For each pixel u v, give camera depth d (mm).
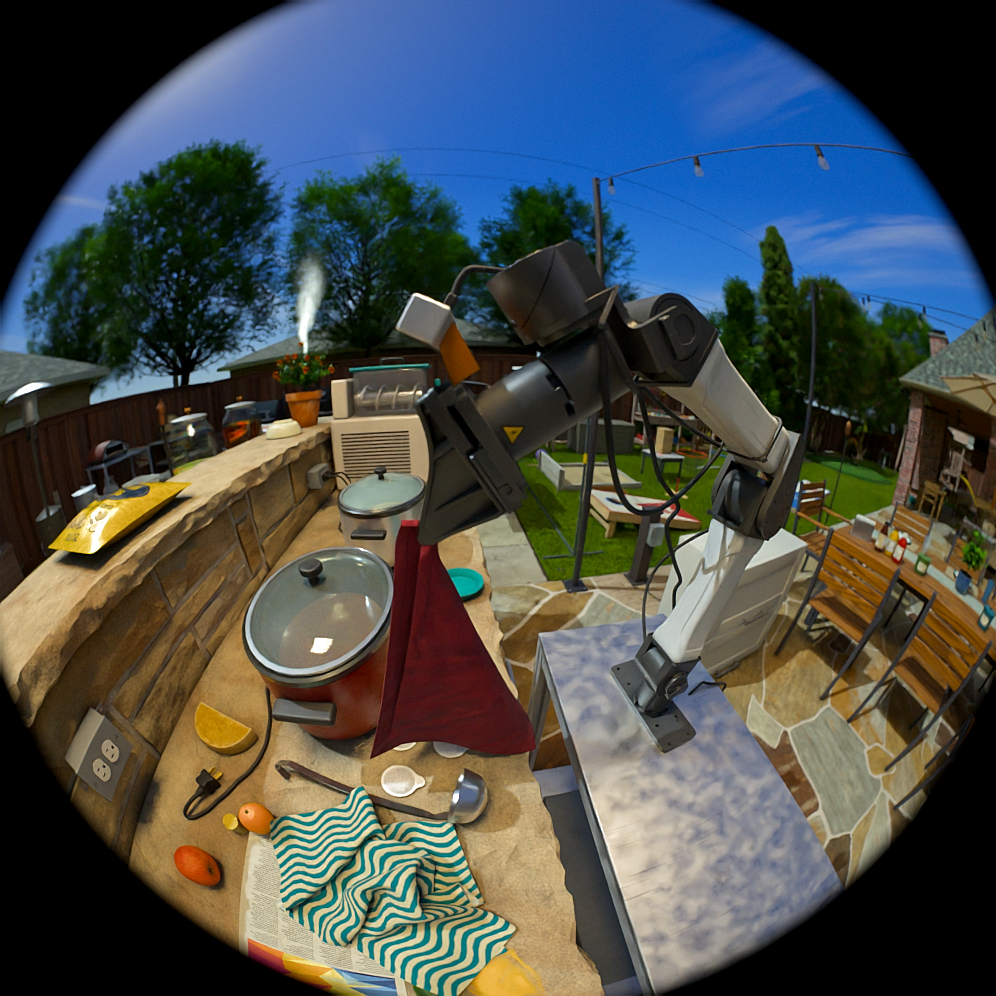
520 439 219
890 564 891
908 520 1248
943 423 2527
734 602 1151
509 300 192
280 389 6152
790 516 3294
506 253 10621
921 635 429
